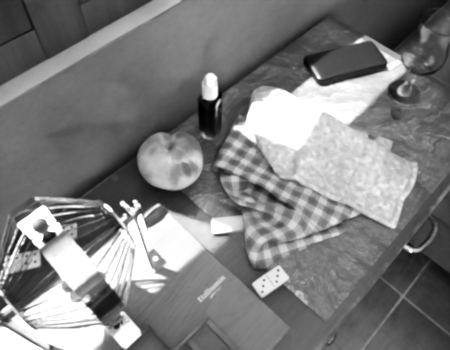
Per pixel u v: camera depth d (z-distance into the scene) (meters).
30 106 0.502
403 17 1.373
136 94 0.632
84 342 0.522
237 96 0.763
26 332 0.441
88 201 0.424
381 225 0.638
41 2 0.464
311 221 0.610
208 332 0.534
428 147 0.719
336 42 0.850
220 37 0.699
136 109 0.654
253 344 0.528
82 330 0.529
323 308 0.569
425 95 0.783
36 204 0.379
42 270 0.584
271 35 0.818
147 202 0.646
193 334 0.528
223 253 0.607
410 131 0.736
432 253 1.364
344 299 0.577
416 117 0.753
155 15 0.568
